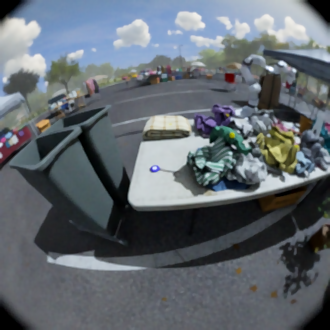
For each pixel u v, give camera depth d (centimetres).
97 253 79.3
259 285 45.5
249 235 77.7
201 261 71.3
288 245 58.8
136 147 188.5
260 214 88.4
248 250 69.0
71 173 43.0
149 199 47.4
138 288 59.5
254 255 64.5
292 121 235.5
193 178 52.9
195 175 49.0
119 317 40.3
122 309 45.8
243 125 69.2
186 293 54.8
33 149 52.6
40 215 104.5
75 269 65.7
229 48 2497.9
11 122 2597.4
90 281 60.1
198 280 60.9
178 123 79.8
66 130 46.5
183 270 68.1
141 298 53.6
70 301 42.0
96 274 65.5
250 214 91.1
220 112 74.9
